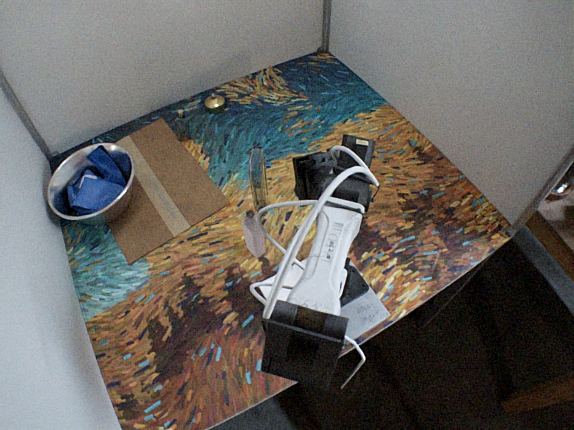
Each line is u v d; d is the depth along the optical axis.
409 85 1.053
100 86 1.023
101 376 0.731
